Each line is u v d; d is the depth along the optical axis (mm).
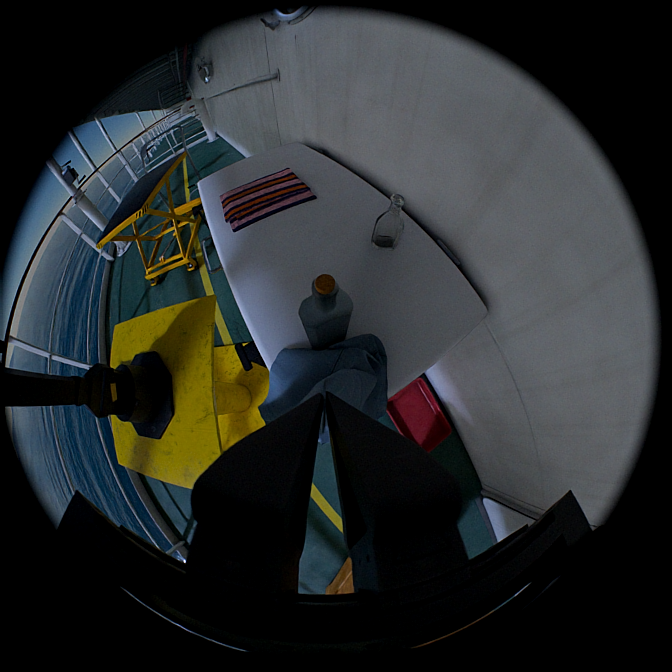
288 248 410
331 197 461
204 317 379
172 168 614
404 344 354
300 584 556
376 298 378
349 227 428
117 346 361
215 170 1520
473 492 732
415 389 912
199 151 1859
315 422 70
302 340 356
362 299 377
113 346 360
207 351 360
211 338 368
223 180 516
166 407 317
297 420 64
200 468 295
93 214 639
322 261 400
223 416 865
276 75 294
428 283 389
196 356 357
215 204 472
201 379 345
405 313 370
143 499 611
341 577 519
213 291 1059
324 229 425
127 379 259
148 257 1179
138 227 1337
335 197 461
